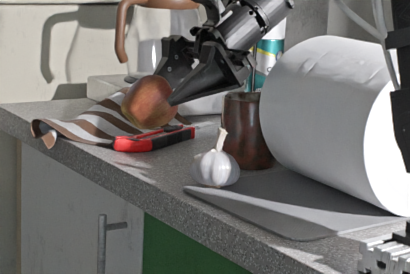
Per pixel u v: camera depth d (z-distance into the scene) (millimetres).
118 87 1501
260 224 965
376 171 976
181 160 1233
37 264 1557
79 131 1340
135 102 1000
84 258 1389
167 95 1001
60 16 1645
